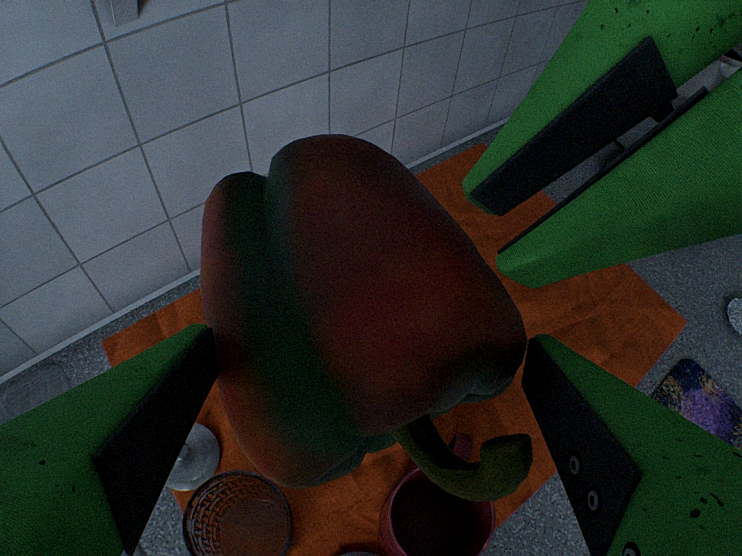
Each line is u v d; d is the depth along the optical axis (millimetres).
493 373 91
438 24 506
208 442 426
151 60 337
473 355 86
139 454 63
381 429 86
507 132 92
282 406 91
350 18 428
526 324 532
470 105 665
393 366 82
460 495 84
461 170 678
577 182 684
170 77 358
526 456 73
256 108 438
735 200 58
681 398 482
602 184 73
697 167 61
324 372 88
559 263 82
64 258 408
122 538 58
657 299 563
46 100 302
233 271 103
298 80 445
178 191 448
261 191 118
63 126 325
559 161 93
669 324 542
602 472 61
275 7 372
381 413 83
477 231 610
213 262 108
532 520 406
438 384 83
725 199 59
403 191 103
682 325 542
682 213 64
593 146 91
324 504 408
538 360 91
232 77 396
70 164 351
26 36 261
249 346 95
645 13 72
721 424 463
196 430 431
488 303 89
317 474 95
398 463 434
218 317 101
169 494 401
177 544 375
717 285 586
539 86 88
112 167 380
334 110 506
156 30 322
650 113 86
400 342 83
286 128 481
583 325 535
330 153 109
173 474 404
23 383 444
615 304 556
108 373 73
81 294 452
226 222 111
